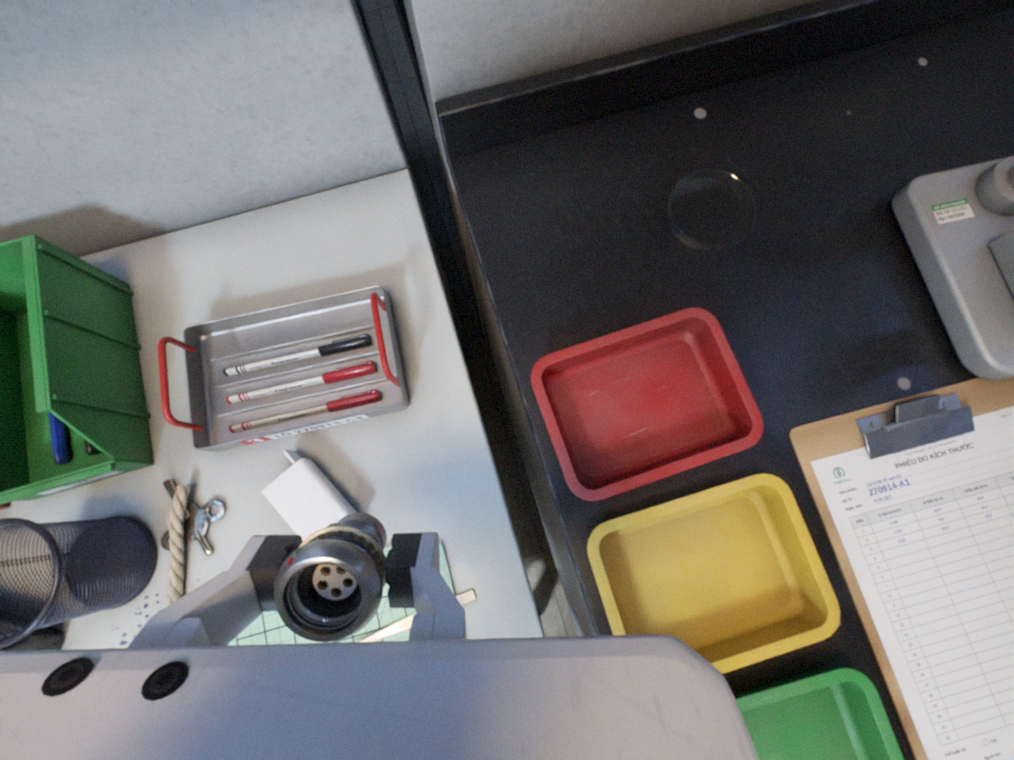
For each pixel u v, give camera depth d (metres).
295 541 0.149
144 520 0.444
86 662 0.100
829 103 0.506
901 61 0.516
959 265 0.431
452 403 0.463
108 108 0.368
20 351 0.476
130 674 0.099
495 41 0.410
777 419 0.436
